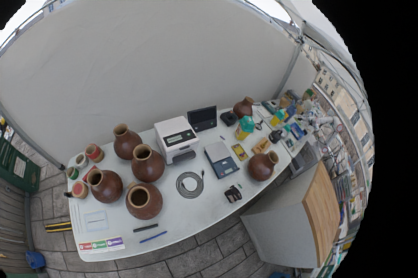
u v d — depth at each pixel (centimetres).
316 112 139.3
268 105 109.7
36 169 131.8
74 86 52.3
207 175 71.6
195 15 40.7
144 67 61.8
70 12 17.5
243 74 90.2
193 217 58.7
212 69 78.0
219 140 85.6
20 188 95.7
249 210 114.9
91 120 76.5
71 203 59.1
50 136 64.6
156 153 63.3
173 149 62.1
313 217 31.9
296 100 108.8
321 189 40.1
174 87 82.0
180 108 102.0
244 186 66.8
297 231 42.5
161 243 51.3
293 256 38.7
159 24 42.3
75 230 50.2
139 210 46.7
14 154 83.4
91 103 66.3
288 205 54.2
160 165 61.4
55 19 15.3
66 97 54.6
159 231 54.8
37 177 130.0
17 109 33.3
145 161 54.4
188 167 74.5
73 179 66.9
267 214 75.6
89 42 36.8
